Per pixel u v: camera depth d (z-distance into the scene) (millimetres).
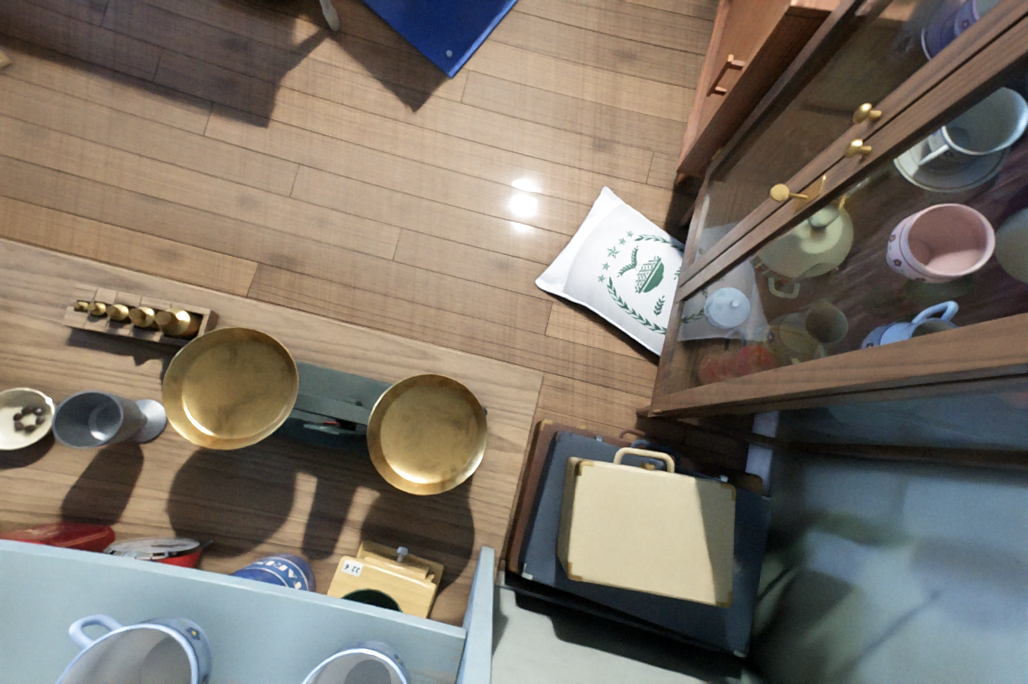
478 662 418
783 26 1097
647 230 1745
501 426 851
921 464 1094
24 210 1768
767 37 1127
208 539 819
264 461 836
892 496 1142
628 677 1152
